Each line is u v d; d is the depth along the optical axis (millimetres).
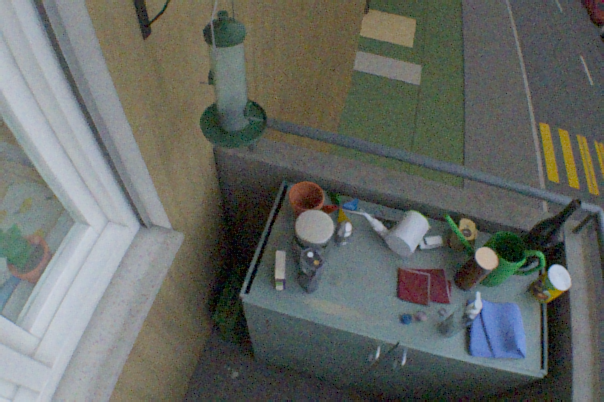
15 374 664
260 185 1315
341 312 1013
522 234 1137
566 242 1100
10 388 731
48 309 839
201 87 1019
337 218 1176
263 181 1292
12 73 586
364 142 1088
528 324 1012
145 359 1088
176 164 997
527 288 1074
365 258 1106
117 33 619
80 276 924
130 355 983
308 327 1049
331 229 995
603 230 968
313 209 1084
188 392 1607
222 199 1459
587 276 1036
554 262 1129
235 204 1461
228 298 1509
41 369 750
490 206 1159
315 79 2936
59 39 565
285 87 2008
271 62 1620
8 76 579
